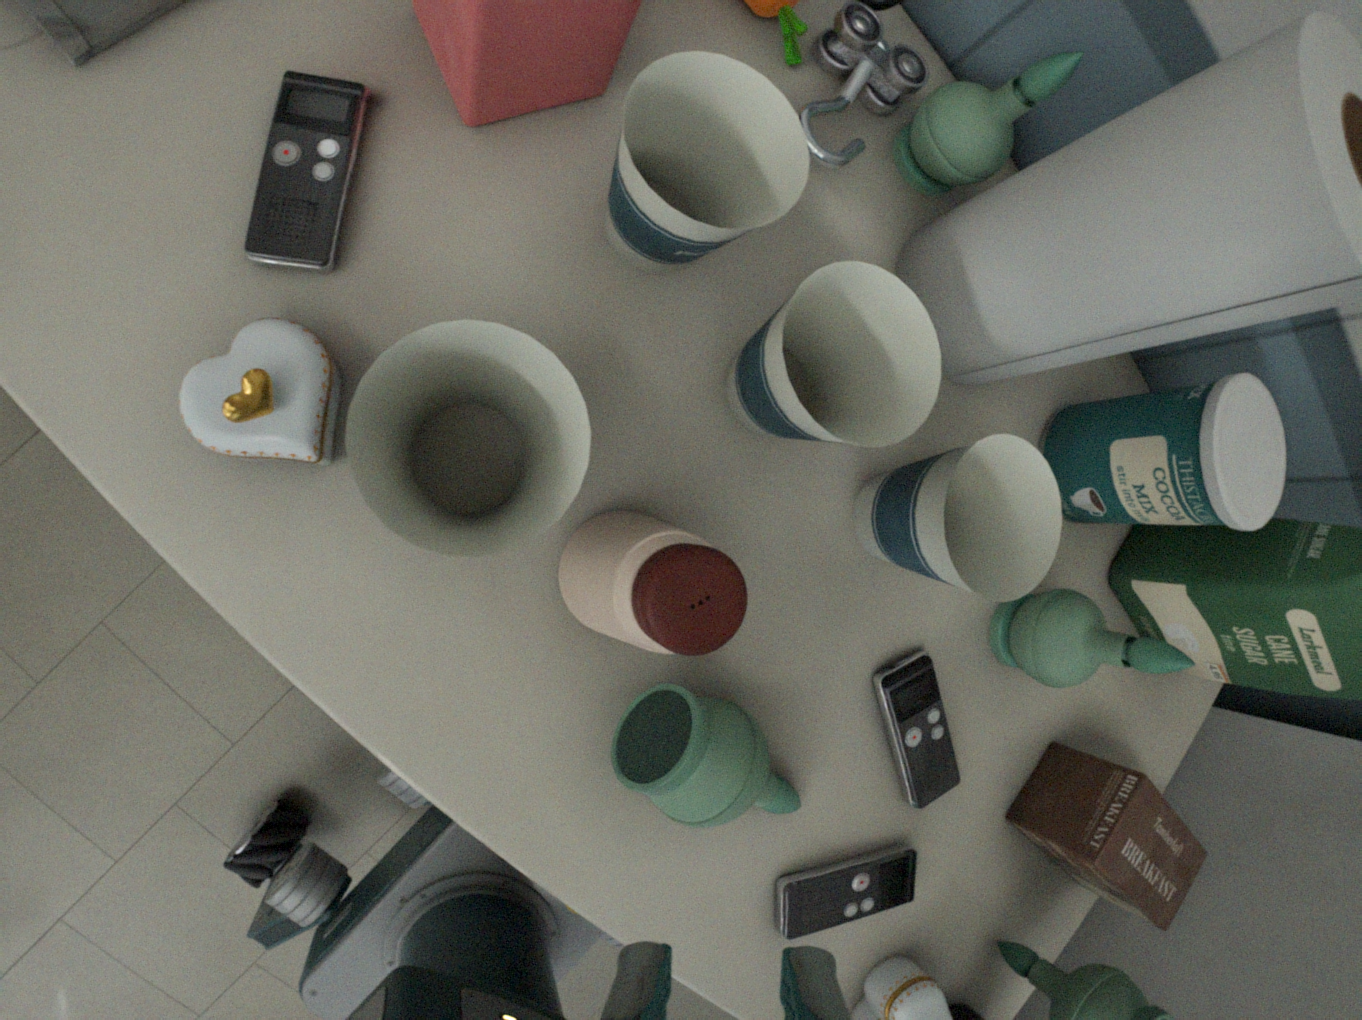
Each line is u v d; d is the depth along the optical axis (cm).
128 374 23.9
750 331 34.4
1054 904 43.7
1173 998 43.4
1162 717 48.2
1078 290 26.8
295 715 102.5
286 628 26.3
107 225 23.4
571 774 30.9
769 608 34.7
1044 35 34.3
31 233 22.2
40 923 85.3
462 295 29.1
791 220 35.4
